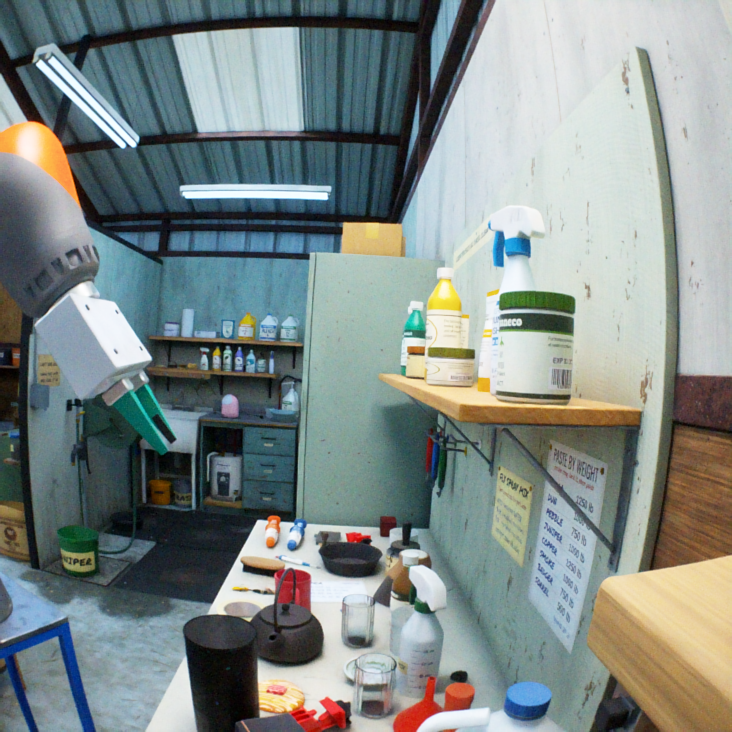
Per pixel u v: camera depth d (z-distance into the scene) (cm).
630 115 50.7
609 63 57.0
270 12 280.8
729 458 36.8
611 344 59.0
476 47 135.1
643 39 46.7
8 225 37.3
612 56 55.7
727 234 37.5
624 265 55.6
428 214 233.9
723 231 38.1
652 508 46.8
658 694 6.4
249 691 59.1
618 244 57.0
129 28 281.8
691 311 44.4
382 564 142.2
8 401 510.2
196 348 516.1
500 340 55.0
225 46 308.7
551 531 72.7
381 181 465.1
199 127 393.9
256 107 372.6
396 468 181.5
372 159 438.2
